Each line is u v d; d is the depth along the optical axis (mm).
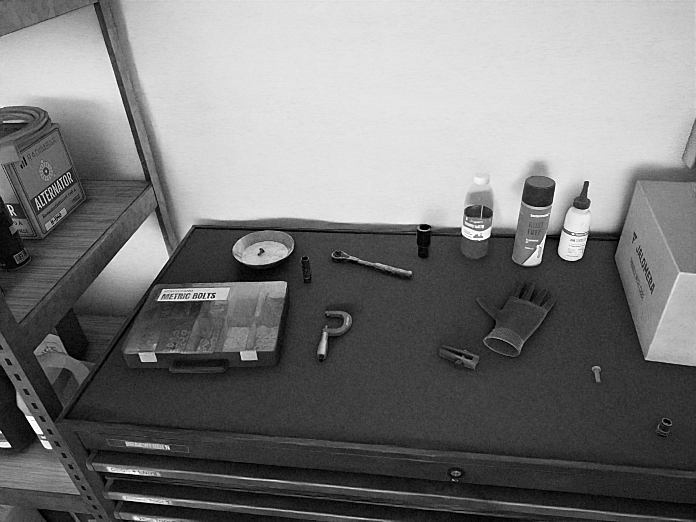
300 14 1120
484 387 926
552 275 1176
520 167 1253
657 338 926
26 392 945
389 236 1340
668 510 800
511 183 1279
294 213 1411
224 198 1413
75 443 929
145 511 1008
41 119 1128
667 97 1120
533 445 827
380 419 882
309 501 934
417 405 902
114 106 1300
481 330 1044
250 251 1287
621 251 1169
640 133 1171
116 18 1176
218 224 1465
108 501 1036
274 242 1315
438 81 1163
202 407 921
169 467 902
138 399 943
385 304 1123
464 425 864
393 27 1111
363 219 1393
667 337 920
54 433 1012
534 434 844
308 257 1169
